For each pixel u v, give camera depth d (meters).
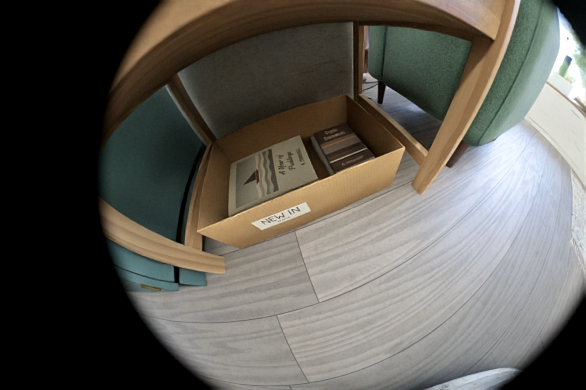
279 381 0.098
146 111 0.135
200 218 0.192
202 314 0.156
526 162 0.486
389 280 0.266
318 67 0.463
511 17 0.058
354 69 0.468
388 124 0.419
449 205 0.372
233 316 0.182
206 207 0.222
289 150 0.403
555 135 0.593
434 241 0.314
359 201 0.386
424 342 0.170
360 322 0.211
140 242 0.066
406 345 0.171
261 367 0.114
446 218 0.349
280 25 0.177
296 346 0.167
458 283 0.244
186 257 0.154
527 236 0.278
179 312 0.127
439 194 0.395
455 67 0.254
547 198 0.350
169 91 0.216
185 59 0.095
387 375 0.127
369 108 0.487
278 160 0.379
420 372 0.122
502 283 0.217
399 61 0.398
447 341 0.161
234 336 0.149
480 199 0.378
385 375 0.127
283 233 0.327
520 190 0.388
